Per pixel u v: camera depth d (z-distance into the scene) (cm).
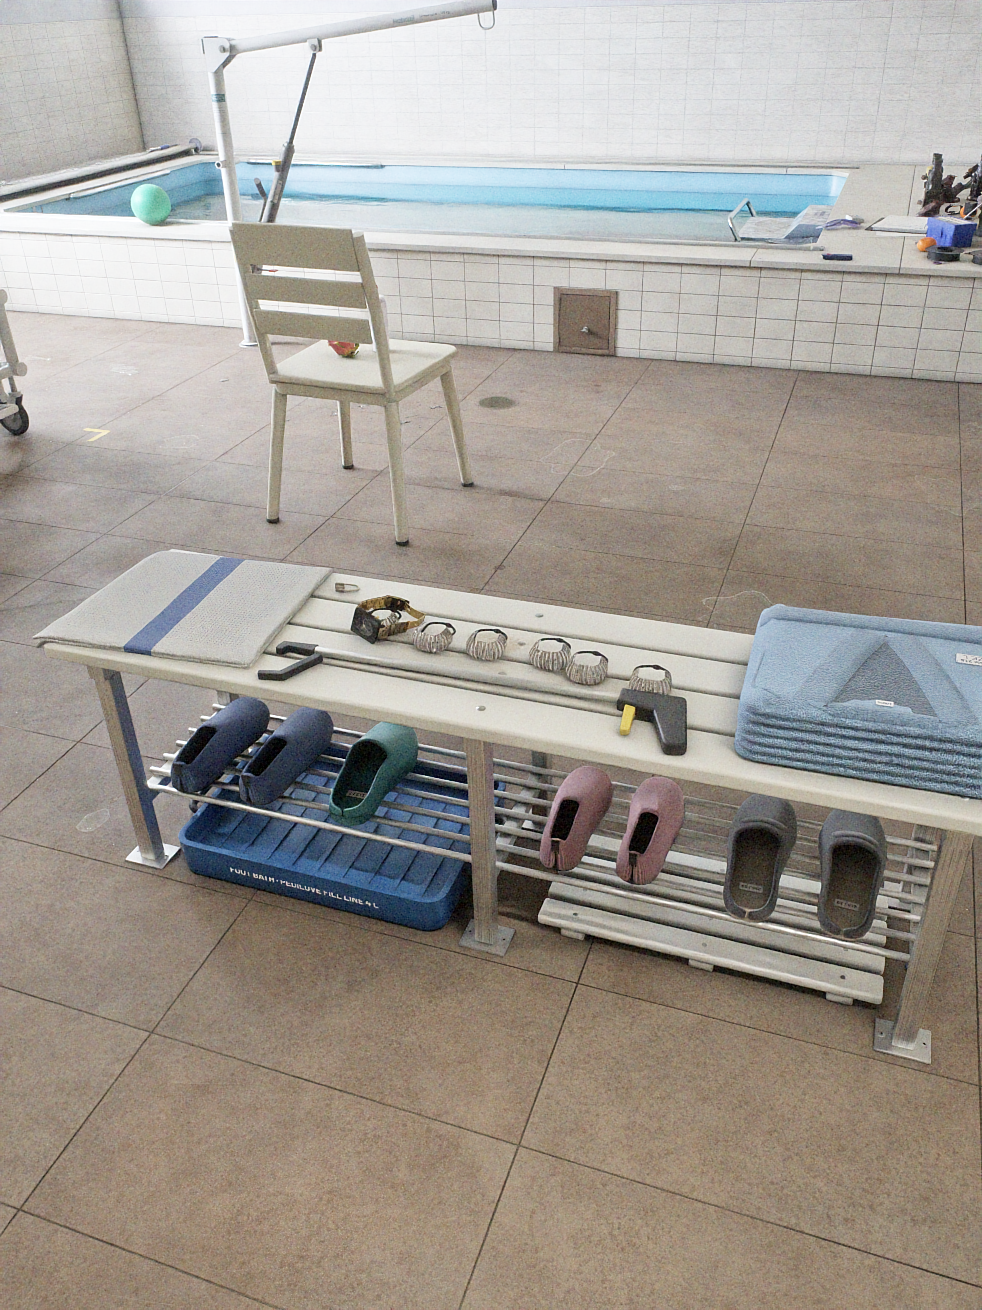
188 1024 167.3
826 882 163.2
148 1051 163.2
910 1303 129.4
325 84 698.0
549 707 157.2
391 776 189.1
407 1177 144.8
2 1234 139.6
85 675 253.9
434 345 321.7
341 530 318.0
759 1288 131.4
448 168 674.1
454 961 176.6
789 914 164.4
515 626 177.6
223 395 427.6
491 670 166.0
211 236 490.6
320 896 186.5
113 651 173.8
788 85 611.2
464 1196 142.3
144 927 184.9
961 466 346.4
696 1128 149.8
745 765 144.4
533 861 196.2
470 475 341.7
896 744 137.2
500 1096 155.0
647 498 331.7
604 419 392.4
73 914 188.0
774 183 616.5
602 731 151.8
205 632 176.4
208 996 171.8
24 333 514.0
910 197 525.2
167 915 187.1
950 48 577.3
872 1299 129.9
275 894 190.8
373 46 676.1
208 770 191.9
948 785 137.6
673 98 634.2
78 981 175.1
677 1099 153.8
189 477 356.2
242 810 188.7
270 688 163.8
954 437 367.9
